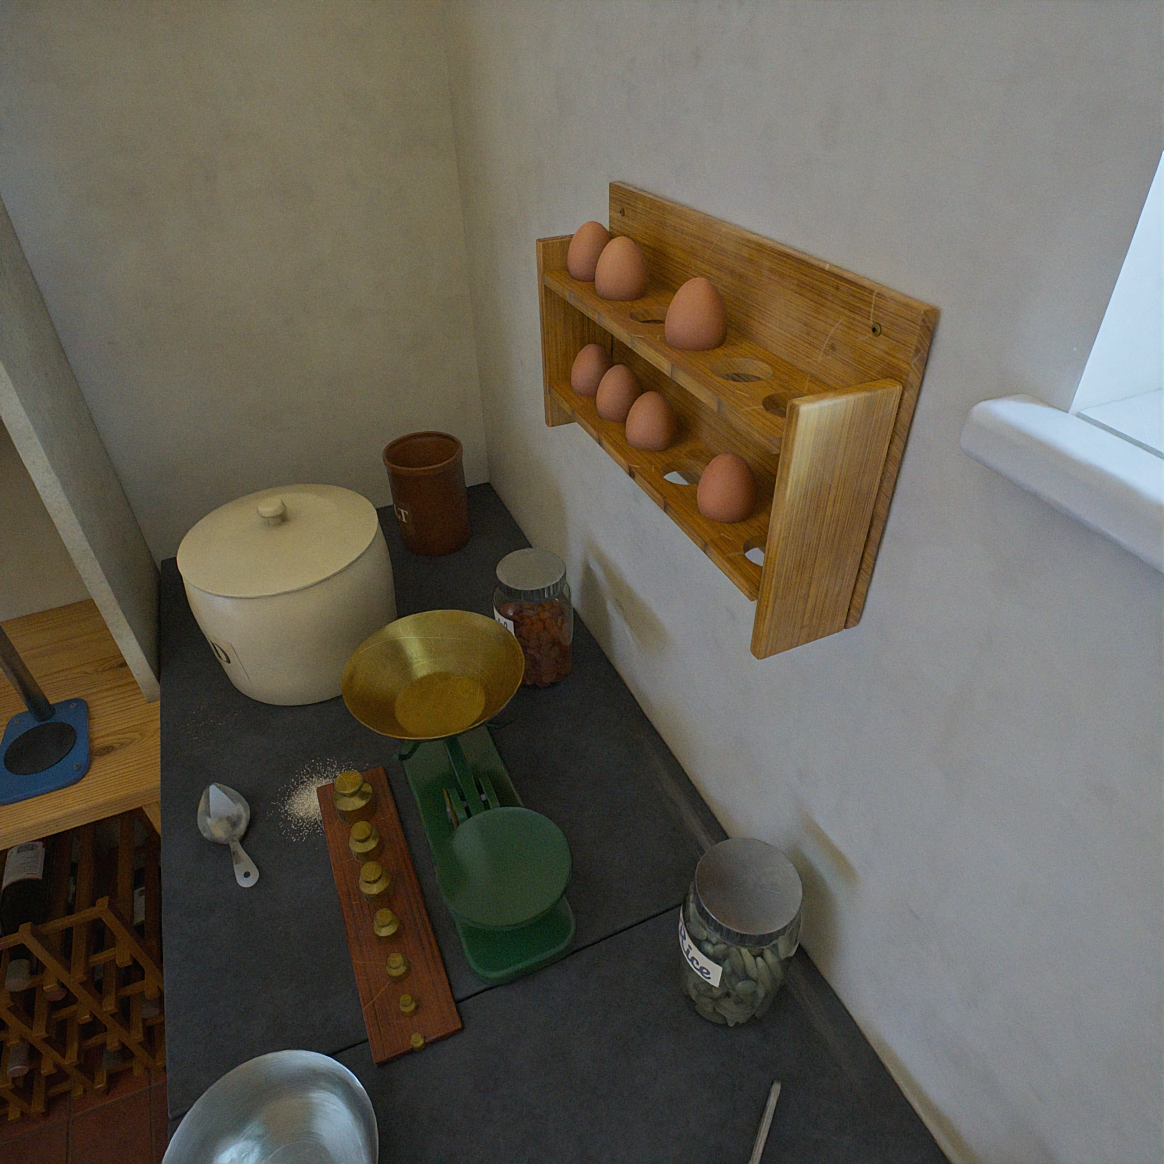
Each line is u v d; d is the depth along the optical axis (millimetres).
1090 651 360
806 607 483
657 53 559
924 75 358
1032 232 331
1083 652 364
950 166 360
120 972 1407
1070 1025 430
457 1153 594
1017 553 386
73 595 1222
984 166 343
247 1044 660
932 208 376
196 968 714
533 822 712
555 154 776
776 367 488
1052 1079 454
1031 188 325
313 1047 658
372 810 832
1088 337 320
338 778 815
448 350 1256
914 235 392
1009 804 435
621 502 862
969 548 415
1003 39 316
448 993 684
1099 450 310
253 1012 682
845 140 416
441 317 1220
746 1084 630
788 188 470
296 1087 604
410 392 1270
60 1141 1329
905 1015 593
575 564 1080
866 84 392
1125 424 329
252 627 885
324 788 867
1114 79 280
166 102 918
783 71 445
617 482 858
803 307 468
